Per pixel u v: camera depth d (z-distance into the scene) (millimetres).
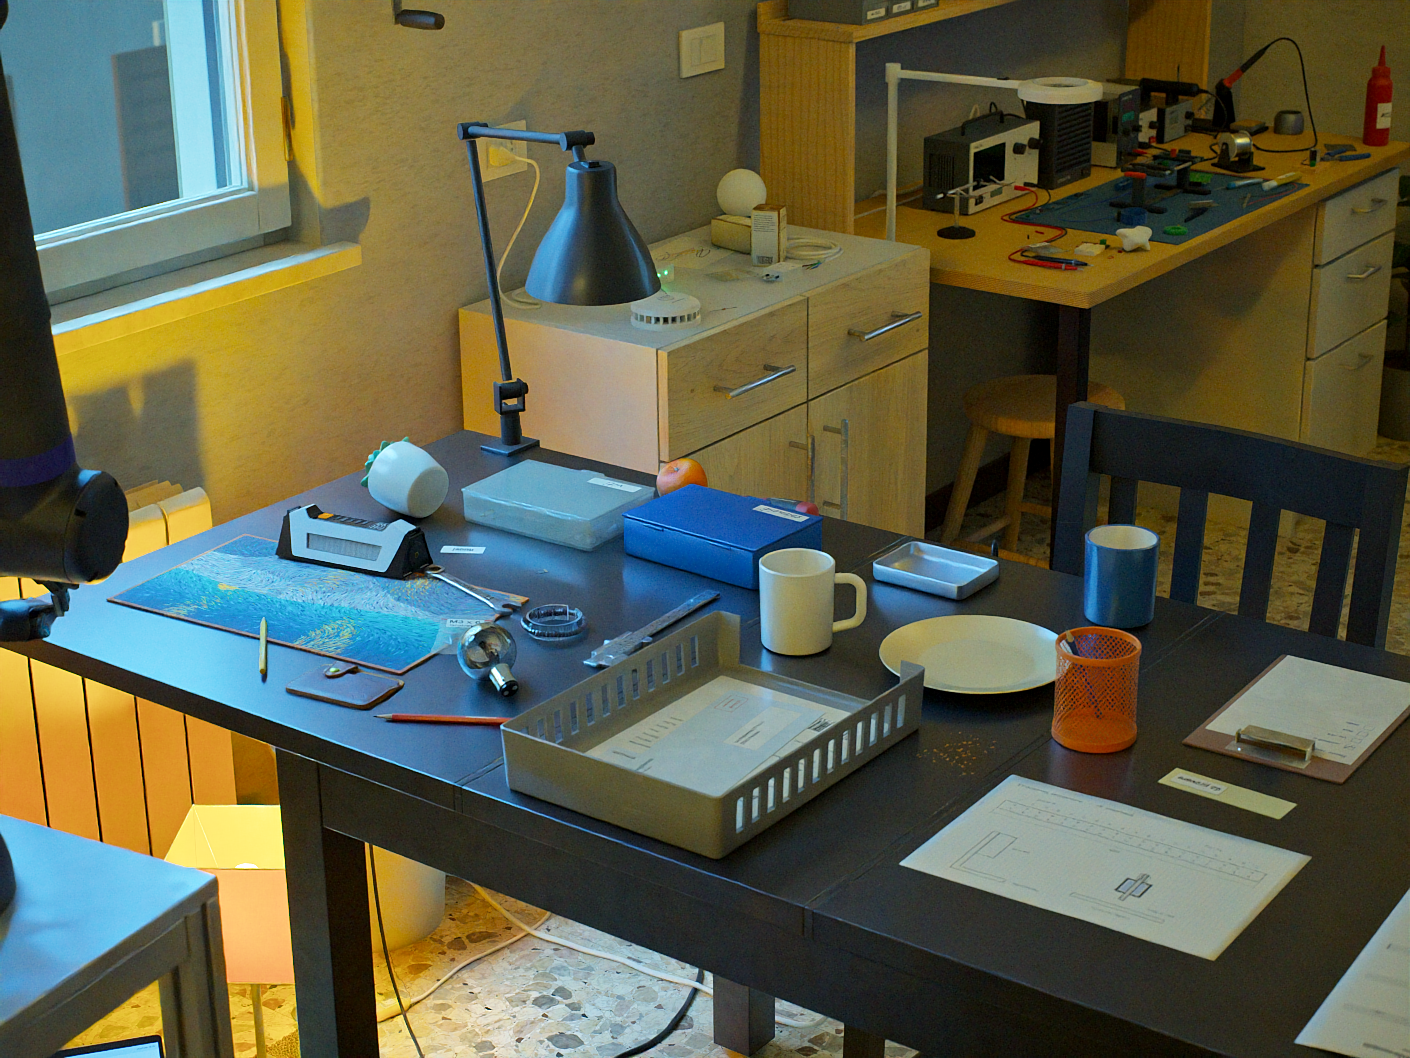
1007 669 2532
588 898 2262
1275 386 4941
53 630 2679
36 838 1990
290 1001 3410
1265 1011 1929
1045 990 1964
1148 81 5073
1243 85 5888
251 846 3126
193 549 2903
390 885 3489
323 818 2463
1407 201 5533
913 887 2123
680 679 2506
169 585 2790
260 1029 3117
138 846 3292
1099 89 3927
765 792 2205
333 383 3594
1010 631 2610
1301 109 5817
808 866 2161
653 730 2413
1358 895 2098
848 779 2318
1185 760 2346
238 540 2921
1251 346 4947
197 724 3335
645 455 3619
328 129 3481
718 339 3635
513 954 3521
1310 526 5083
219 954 1947
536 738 2260
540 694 2507
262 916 2968
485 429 3802
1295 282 4848
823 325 3857
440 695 2508
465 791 2313
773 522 2820
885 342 4017
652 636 2643
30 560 2131
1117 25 5324
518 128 3795
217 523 3463
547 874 2287
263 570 2830
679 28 4084
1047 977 1982
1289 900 2092
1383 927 2047
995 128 4554
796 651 2583
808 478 3841
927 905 2093
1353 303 4984
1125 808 2252
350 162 3529
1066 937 2040
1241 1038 1894
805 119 4228
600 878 2245
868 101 4591
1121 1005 1941
